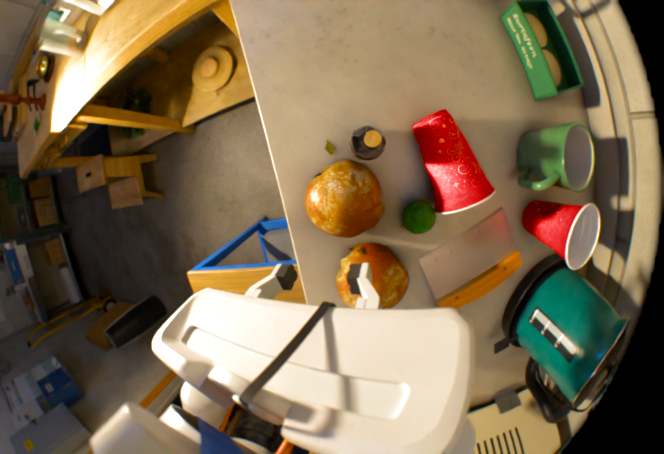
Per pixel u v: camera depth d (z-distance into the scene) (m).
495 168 0.206
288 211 0.317
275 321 0.117
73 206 2.245
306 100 0.289
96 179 1.134
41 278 2.085
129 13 0.397
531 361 0.132
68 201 2.297
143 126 1.030
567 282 0.114
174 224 1.583
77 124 0.706
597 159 0.104
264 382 0.071
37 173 2.046
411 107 0.241
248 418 0.775
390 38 0.236
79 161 1.241
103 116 0.775
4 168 1.653
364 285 0.122
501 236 0.204
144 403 0.842
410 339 0.071
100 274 2.187
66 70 0.531
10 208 1.885
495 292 0.212
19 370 0.857
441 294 0.241
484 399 0.204
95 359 1.242
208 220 1.462
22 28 0.529
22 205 1.931
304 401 0.066
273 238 1.037
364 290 0.118
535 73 0.145
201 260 1.532
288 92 0.296
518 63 0.167
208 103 1.191
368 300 0.110
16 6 0.408
